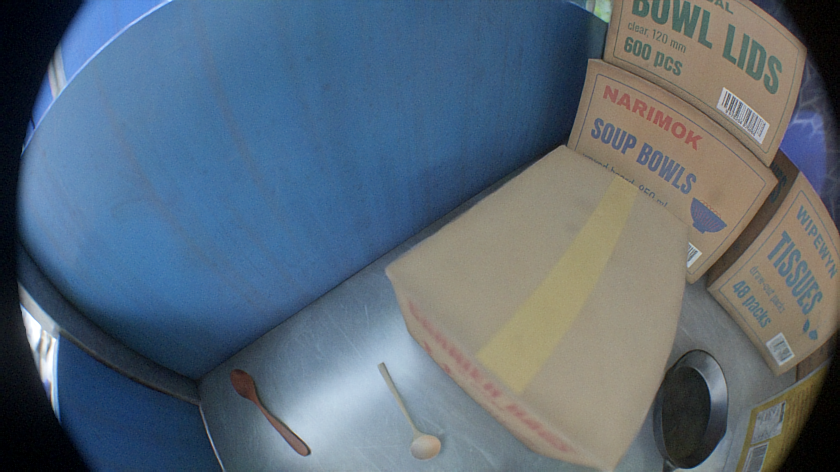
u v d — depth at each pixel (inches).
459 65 13.49
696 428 7.19
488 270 9.35
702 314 13.57
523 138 24.56
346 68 9.42
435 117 14.98
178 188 6.72
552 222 10.98
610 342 7.00
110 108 2.62
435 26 10.67
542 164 14.29
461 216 11.30
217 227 9.04
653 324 7.14
